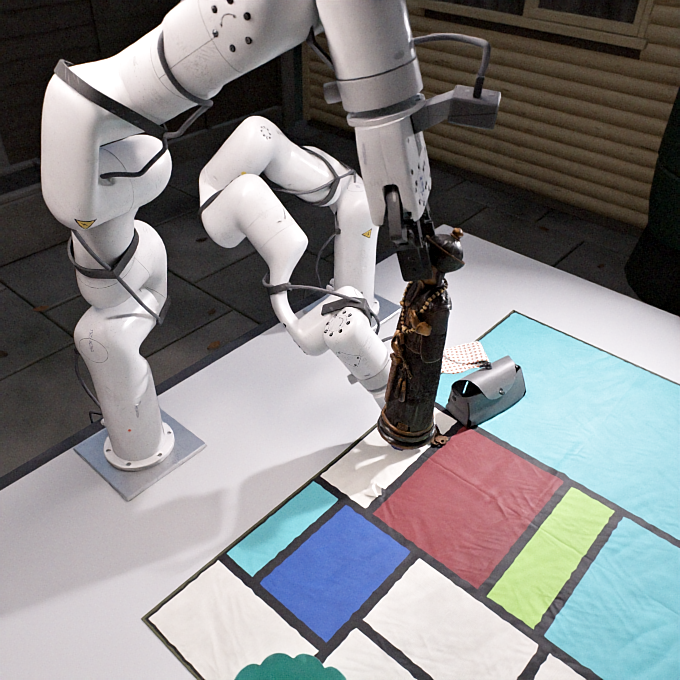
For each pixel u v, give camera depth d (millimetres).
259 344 1473
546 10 3276
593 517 1113
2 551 1039
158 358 2653
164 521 1090
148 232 1012
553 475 1183
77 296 3007
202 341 2749
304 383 1371
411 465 1197
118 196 791
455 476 1176
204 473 1173
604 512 1122
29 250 3241
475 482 1167
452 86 3853
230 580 1006
